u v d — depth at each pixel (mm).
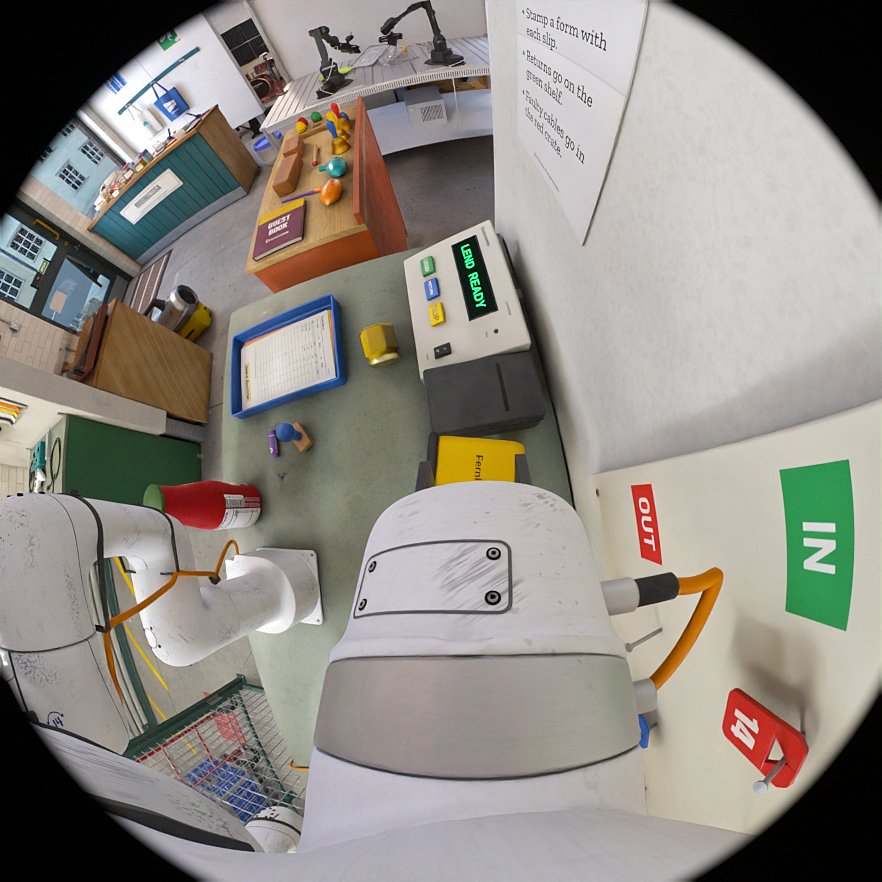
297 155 670
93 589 1366
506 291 406
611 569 286
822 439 56
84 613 86
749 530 98
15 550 51
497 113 290
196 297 1568
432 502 89
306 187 685
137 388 1081
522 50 139
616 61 71
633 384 217
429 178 1682
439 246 466
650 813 122
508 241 498
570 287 293
